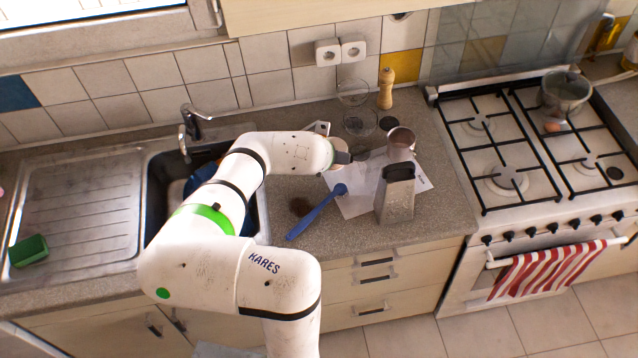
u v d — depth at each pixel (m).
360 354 2.058
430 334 2.095
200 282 0.714
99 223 1.444
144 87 1.519
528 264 1.548
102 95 1.514
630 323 2.087
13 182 1.542
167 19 1.356
